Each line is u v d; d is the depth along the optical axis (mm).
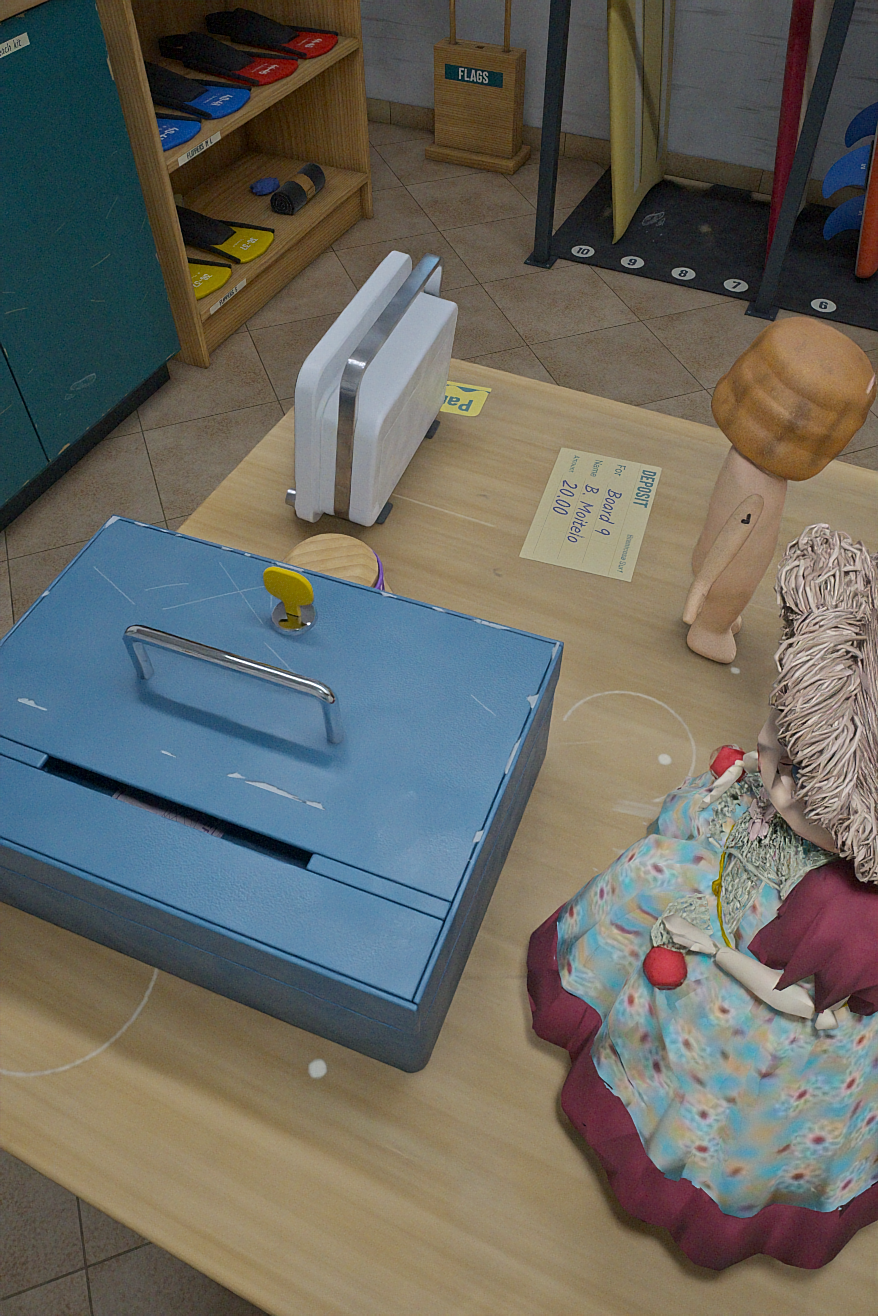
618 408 723
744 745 524
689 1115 294
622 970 329
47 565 1914
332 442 575
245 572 485
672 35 2635
